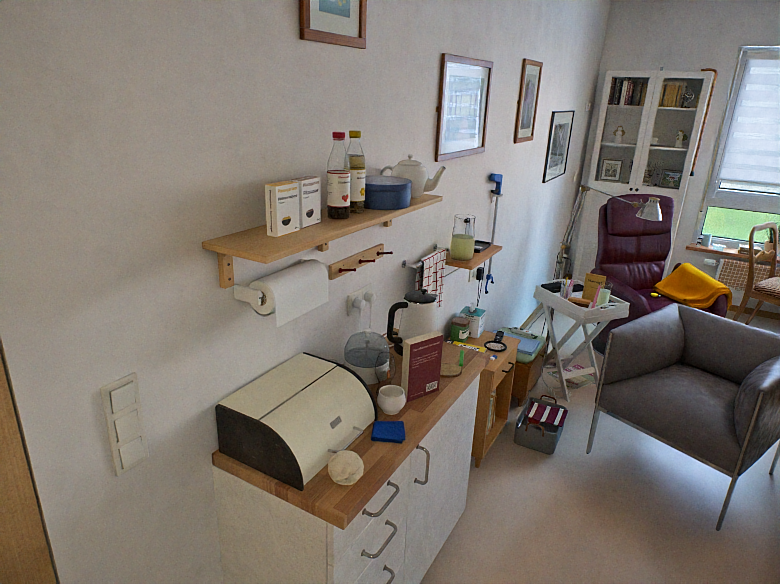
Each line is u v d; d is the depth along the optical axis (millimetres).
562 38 3574
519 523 2368
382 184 1612
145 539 1282
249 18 1229
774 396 2192
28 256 918
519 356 3152
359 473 1304
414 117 2013
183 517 1379
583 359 3877
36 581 1059
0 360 915
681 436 2417
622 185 4768
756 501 2555
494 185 2982
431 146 2190
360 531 1390
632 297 3499
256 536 1422
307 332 1693
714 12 4347
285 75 1369
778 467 2801
